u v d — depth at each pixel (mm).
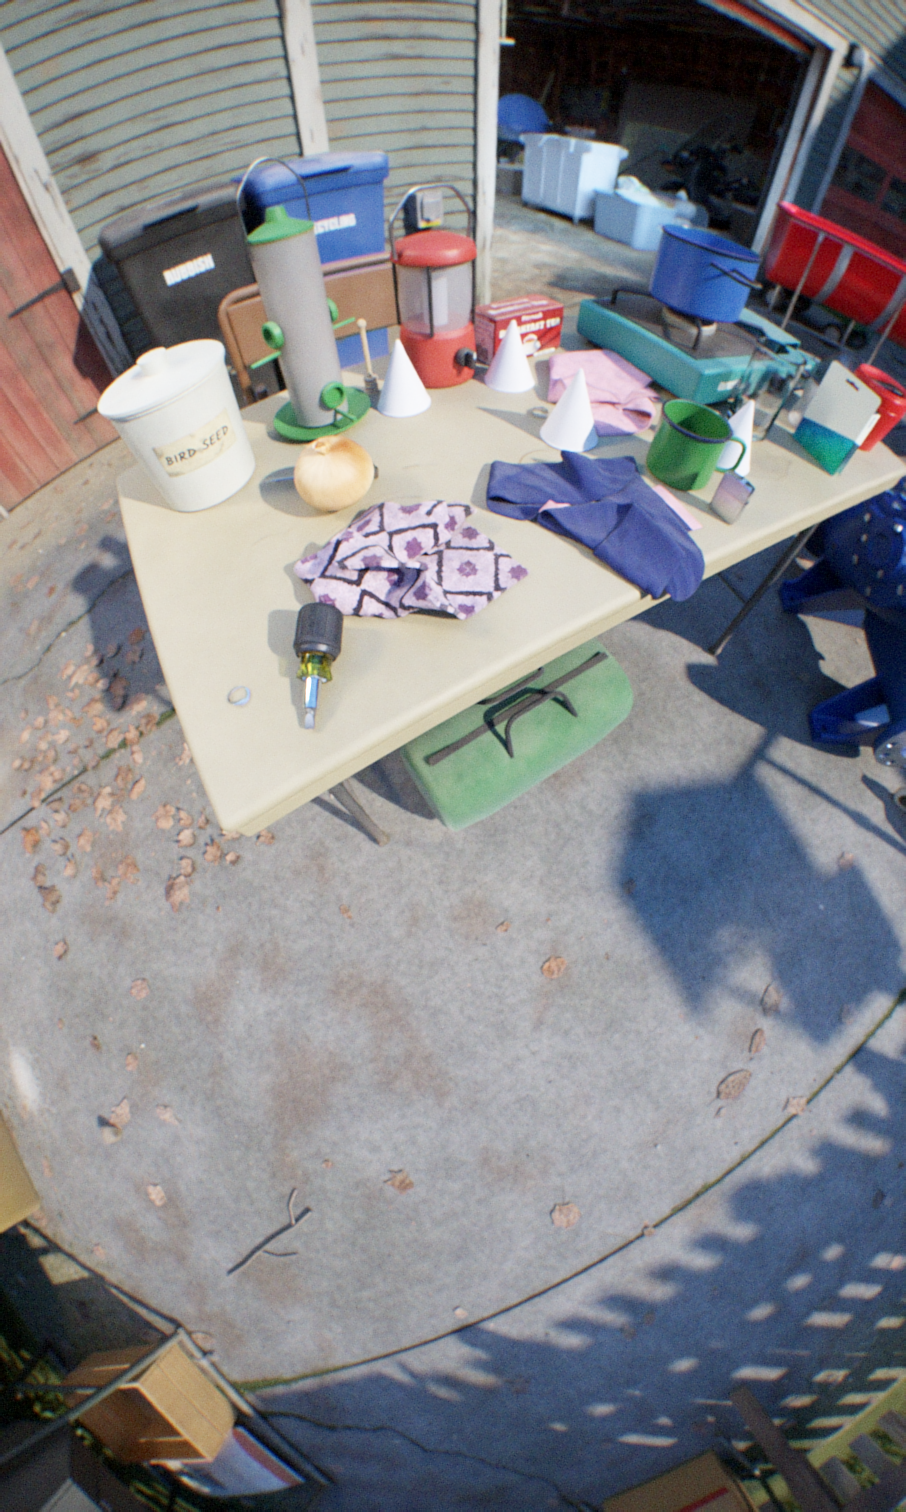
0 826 1070
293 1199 822
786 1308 687
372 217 1012
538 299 528
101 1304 648
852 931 1014
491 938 1020
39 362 1091
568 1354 687
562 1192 842
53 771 1122
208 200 709
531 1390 645
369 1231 805
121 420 329
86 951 978
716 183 2595
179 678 401
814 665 1256
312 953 1003
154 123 531
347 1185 841
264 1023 951
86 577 1353
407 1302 743
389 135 951
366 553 382
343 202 919
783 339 523
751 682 1229
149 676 1219
